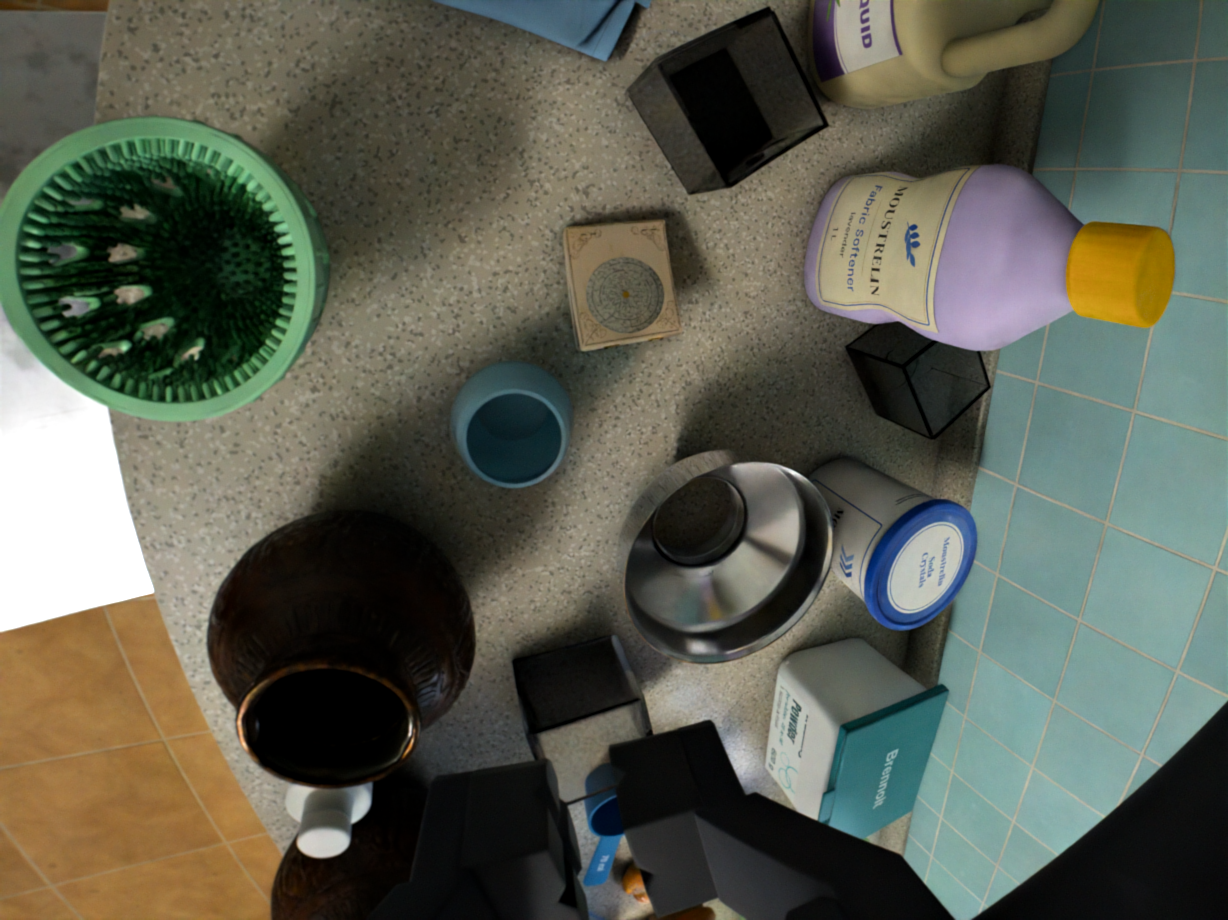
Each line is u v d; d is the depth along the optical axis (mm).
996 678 509
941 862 570
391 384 194
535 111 222
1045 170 473
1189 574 382
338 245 161
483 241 220
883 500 384
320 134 141
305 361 157
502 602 256
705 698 391
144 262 79
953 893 556
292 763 97
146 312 82
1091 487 442
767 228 355
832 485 413
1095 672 433
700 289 329
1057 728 457
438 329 210
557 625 287
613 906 330
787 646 452
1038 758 471
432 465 217
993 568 513
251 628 100
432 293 204
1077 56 446
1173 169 391
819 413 429
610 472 305
